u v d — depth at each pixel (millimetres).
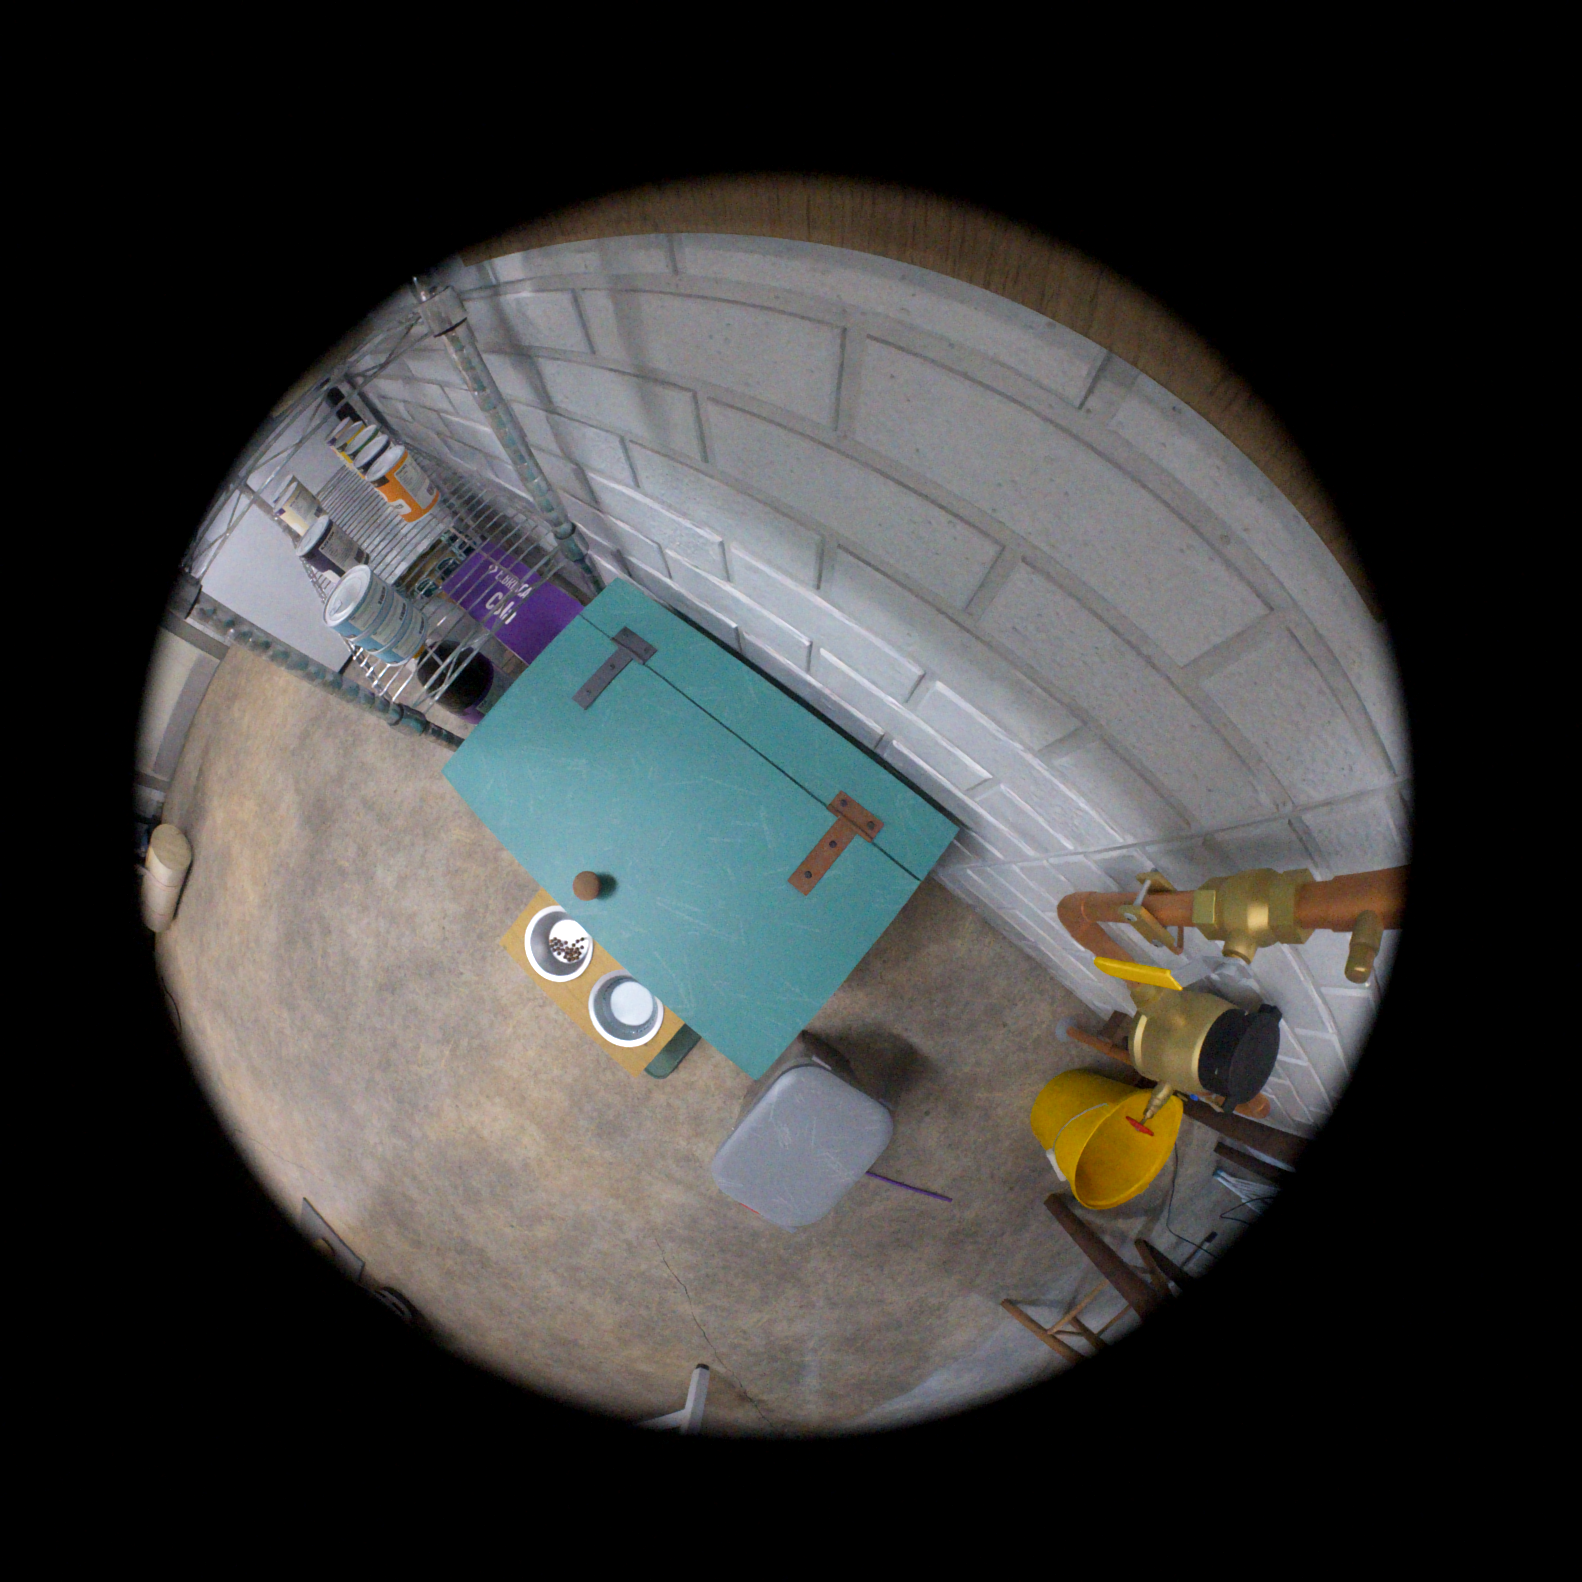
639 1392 591
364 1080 808
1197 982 376
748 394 209
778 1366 635
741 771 483
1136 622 174
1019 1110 779
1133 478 122
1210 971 163
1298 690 119
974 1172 755
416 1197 741
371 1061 820
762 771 482
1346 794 119
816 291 126
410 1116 793
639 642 516
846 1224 742
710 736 492
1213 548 116
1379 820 100
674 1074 821
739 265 125
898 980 846
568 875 466
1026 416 131
